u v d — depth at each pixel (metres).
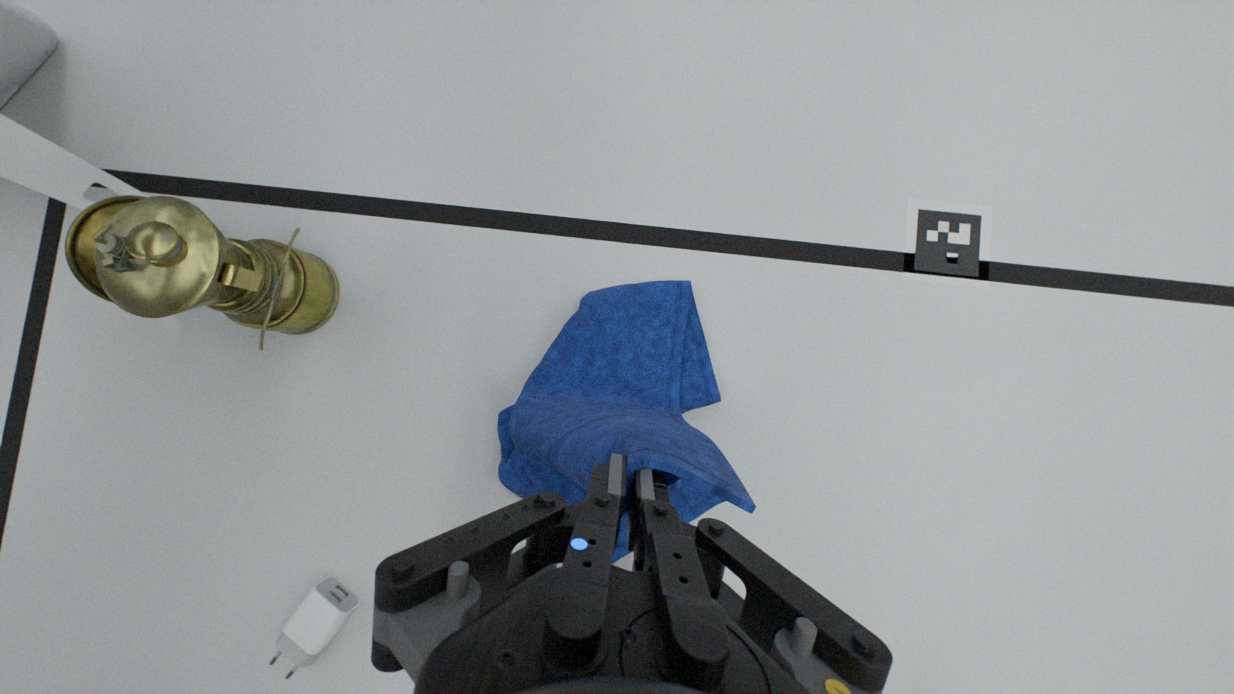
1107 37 0.384
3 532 0.375
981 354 0.367
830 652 0.101
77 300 0.388
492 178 0.388
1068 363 0.364
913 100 0.384
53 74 0.405
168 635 0.366
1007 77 0.383
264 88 0.399
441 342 0.378
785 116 0.385
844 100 0.385
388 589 0.096
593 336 0.351
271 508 0.371
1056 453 0.359
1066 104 0.380
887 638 0.352
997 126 0.380
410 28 0.400
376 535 0.367
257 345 0.382
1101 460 0.358
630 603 0.103
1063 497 0.357
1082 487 0.357
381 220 0.387
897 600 0.354
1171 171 0.374
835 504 0.361
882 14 0.390
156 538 0.372
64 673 0.365
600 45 0.394
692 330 0.366
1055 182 0.376
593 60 0.393
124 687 0.363
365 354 0.379
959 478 0.360
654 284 0.362
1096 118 0.379
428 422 0.373
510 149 0.389
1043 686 0.347
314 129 0.395
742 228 0.379
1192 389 0.361
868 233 0.376
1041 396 0.363
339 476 0.372
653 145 0.386
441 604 0.102
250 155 0.394
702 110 0.388
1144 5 0.385
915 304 0.371
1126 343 0.364
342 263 0.385
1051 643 0.349
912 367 0.367
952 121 0.382
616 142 0.387
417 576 0.100
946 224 0.375
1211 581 0.350
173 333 0.384
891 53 0.387
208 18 0.405
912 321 0.370
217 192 0.392
